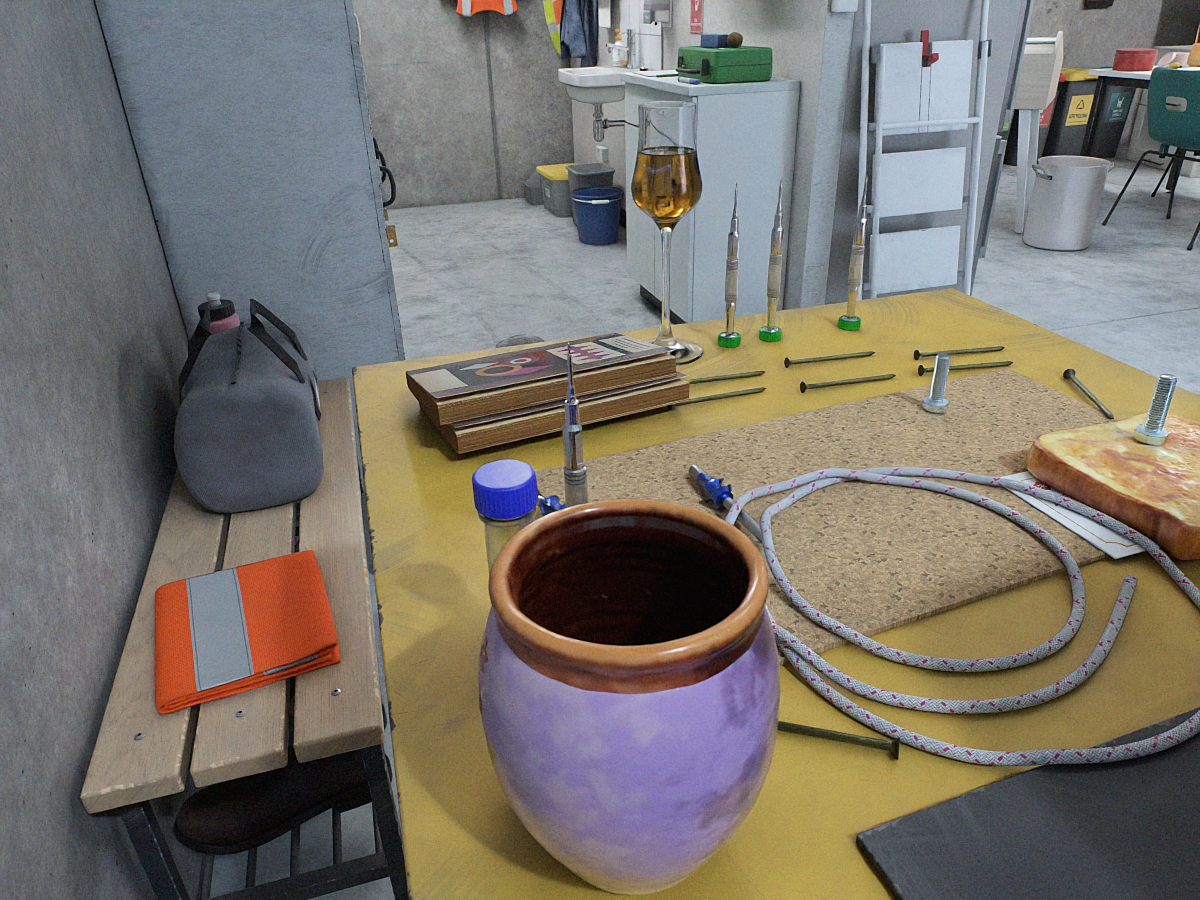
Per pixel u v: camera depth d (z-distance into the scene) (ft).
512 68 17.234
